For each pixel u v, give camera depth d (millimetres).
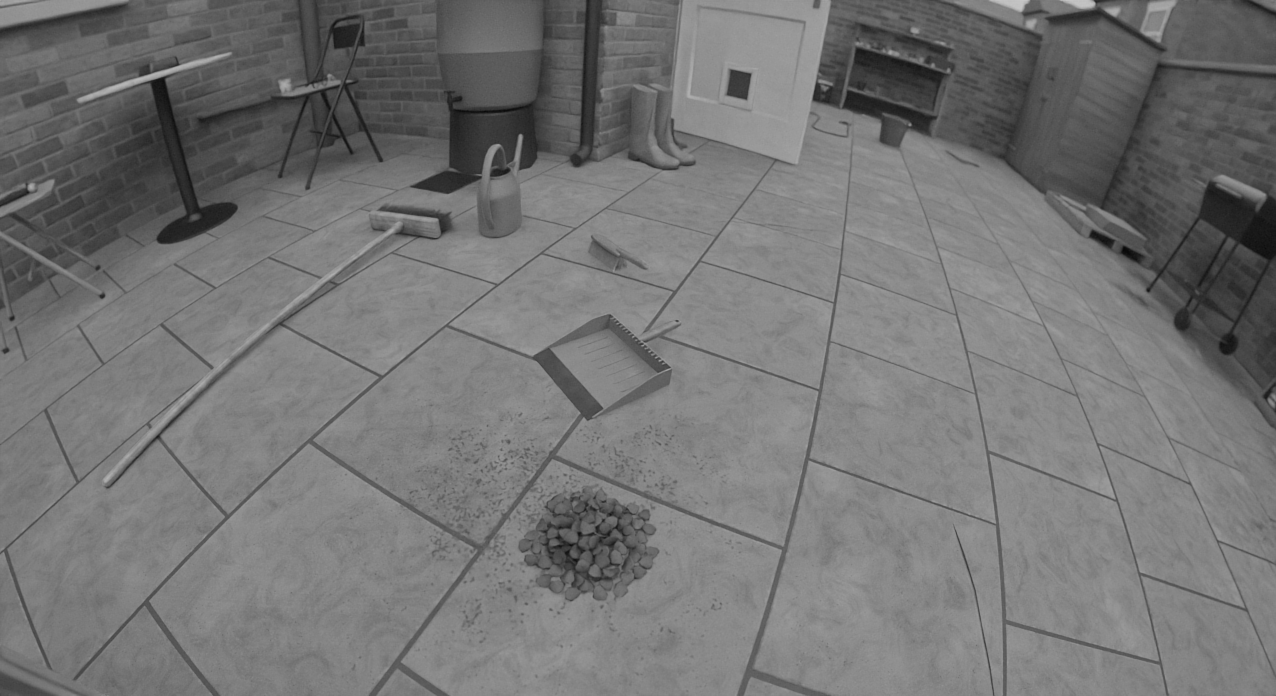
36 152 1091
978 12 4121
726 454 941
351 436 894
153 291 1258
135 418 837
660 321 1275
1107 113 2989
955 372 1213
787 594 716
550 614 672
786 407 1056
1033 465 952
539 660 616
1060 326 1533
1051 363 1311
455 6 1594
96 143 1336
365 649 588
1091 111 3072
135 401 876
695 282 1449
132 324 1108
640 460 914
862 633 661
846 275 1596
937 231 2127
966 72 4658
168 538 644
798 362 1185
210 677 493
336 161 2309
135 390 904
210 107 1828
